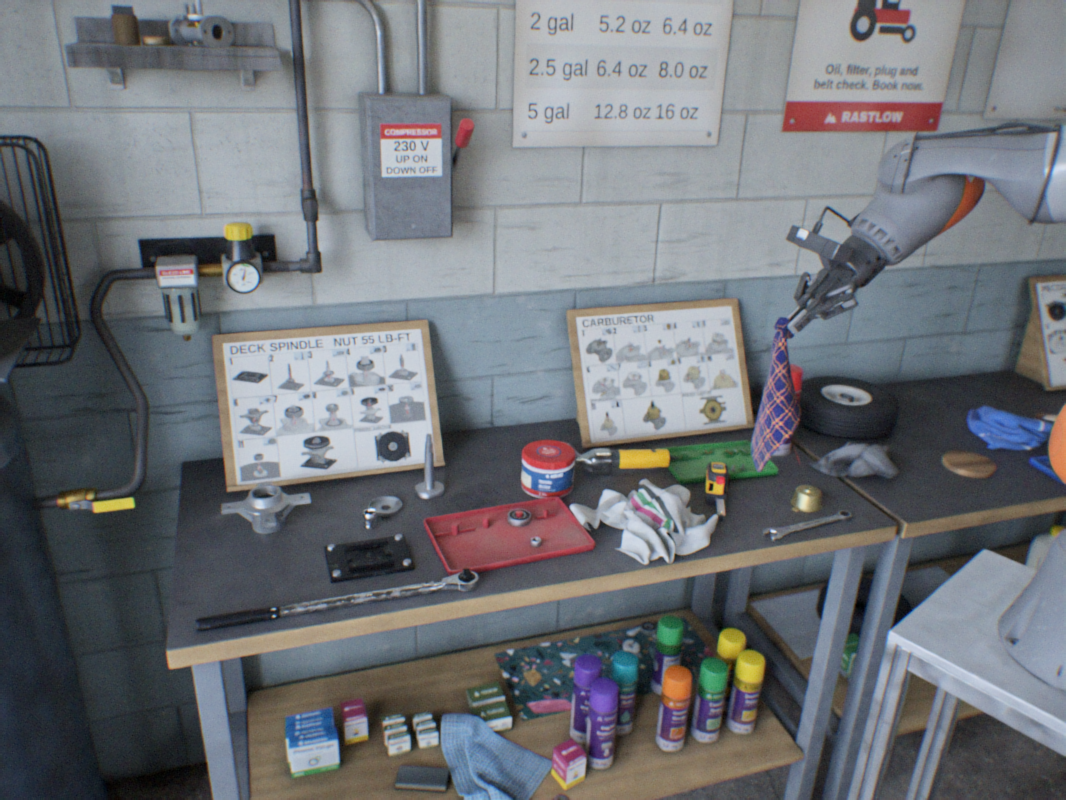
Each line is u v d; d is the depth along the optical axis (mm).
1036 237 2447
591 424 2037
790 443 2034
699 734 2067
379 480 1866
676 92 1932
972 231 2365
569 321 2043
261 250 1784
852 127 2110
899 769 2309
